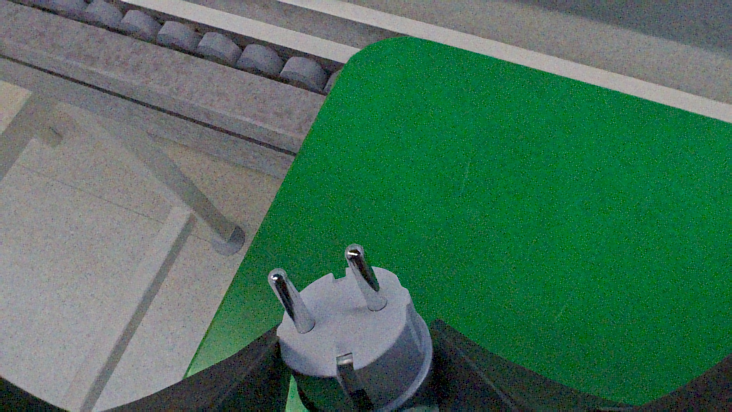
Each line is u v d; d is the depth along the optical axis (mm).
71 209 1195
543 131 283
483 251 258
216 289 1089
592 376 230
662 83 1216
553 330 239
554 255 254
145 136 701
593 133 280
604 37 1283
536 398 72
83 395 786
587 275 249
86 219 1182
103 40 384
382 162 283
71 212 1192
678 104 291
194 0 388
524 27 1315
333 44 365
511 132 284
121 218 1176
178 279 1105
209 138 409
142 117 429
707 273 245
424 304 249
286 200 278
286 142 352
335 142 290
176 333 1057
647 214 259
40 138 1220
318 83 357
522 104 291
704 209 258
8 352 1066
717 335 233
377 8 1378
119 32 398
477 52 317
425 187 275
